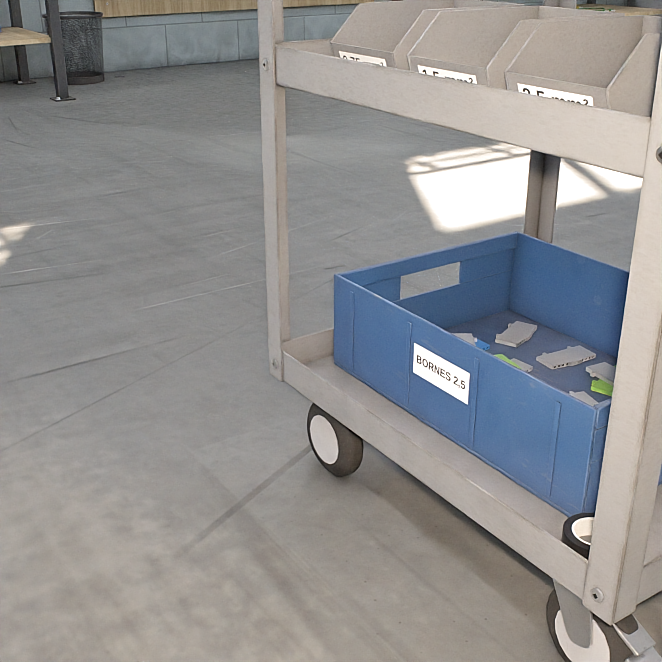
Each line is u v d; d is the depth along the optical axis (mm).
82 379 1355
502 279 1234
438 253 1144
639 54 667
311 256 1862
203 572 948
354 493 1080
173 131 3018
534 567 954
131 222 2081
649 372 613
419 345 957
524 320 1229
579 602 772
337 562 962
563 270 1160
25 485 1097
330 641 855
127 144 2838
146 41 4344
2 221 2092
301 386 1048
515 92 662
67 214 2141
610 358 1120
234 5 4514
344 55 930
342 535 1005
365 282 1092
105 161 2631
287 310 1084
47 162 2622
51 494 1079
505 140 682
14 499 1070
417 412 989
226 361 1411
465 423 922
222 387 1331
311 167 2556
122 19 4243
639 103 686
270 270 1040
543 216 1271
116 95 3681
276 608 897
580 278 1139
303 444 1183
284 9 4696
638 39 819
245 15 4585
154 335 1502
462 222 2075
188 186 2371
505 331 1184
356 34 954
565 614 791
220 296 1660
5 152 2743
